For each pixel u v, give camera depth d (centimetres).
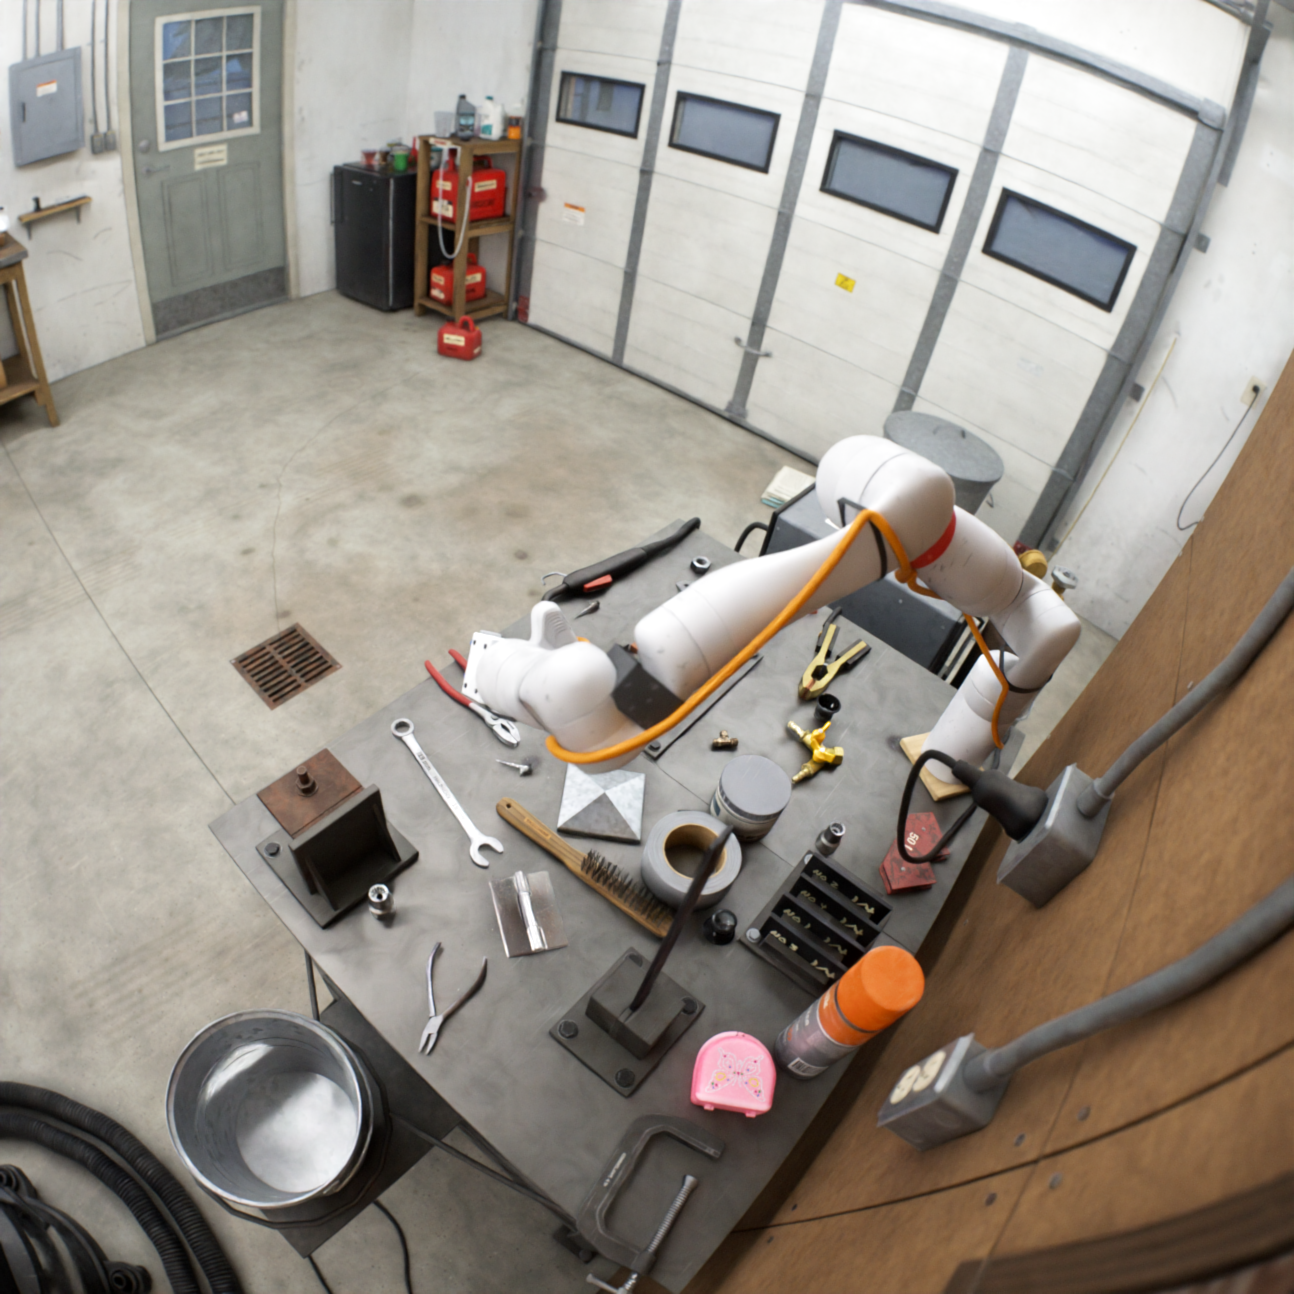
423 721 101.9
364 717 204.7
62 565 229.0
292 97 335.9
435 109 384.4
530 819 91.6
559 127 335.5
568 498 295.2
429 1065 69.2
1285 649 39.2
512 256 398.6
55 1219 85.4
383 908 78.7
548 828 91.2
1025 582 85.4
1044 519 280.1
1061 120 199.0
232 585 234.5
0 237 233.6
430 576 251.0
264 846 82.9
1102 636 283.5
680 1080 71.7
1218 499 79.6
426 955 78.2
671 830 89.3
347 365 359.4
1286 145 148.3
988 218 236.9
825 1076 73.2
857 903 87.0
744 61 261.2
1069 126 198.3
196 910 155.1
